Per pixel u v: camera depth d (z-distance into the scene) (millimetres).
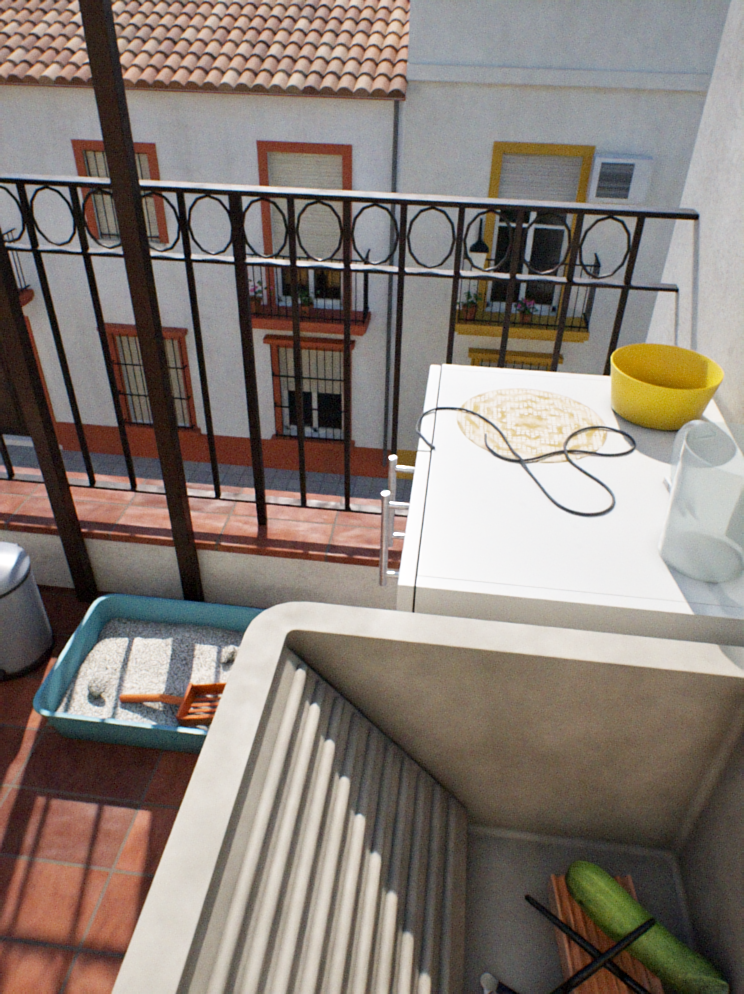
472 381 1196
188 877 524
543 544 856
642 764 770
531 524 887
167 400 1591
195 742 1564
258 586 1935
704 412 1126
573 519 897
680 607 775
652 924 705
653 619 778
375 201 1406
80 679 1707
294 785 638
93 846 1433
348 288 1527
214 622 1846
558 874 823
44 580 2025
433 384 1189
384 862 689
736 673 689
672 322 1461
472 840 854
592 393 1170
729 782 729
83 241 1541
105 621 1856
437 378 1207
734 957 678
